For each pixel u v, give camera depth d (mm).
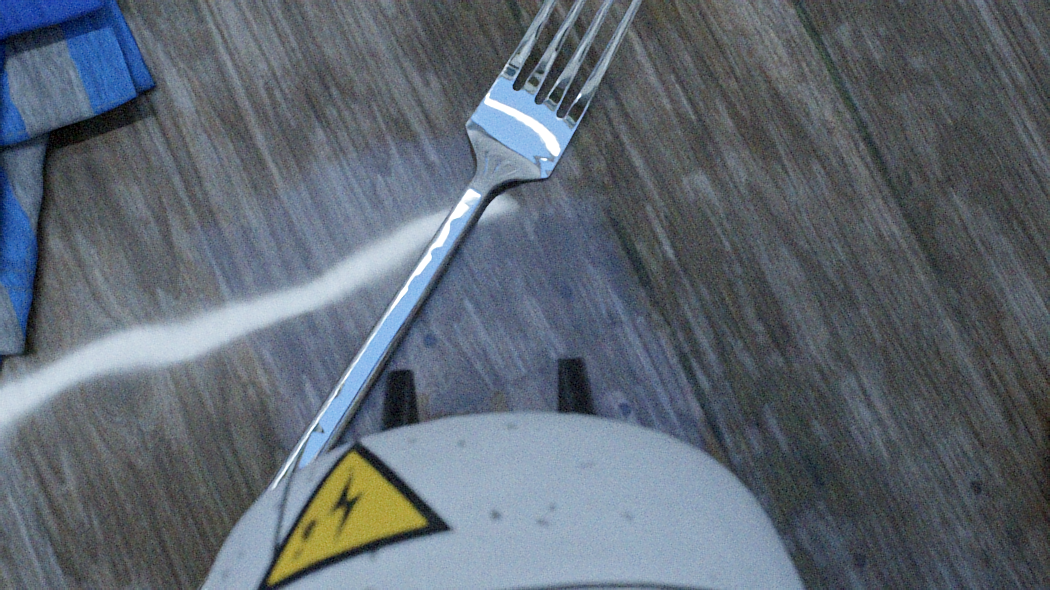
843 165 210
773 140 209
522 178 194
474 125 197
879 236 208
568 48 205
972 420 204
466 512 72
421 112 198
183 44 192
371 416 184
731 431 195
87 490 174
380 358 179
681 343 197
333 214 191
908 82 217
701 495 80
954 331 207
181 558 174
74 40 182
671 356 196
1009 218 214
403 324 181
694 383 196
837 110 213
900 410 202
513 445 80
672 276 199
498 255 194
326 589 68
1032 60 223
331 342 186
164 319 182
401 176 194
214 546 176
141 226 184
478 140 195
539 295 194
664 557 70
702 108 208
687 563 70
